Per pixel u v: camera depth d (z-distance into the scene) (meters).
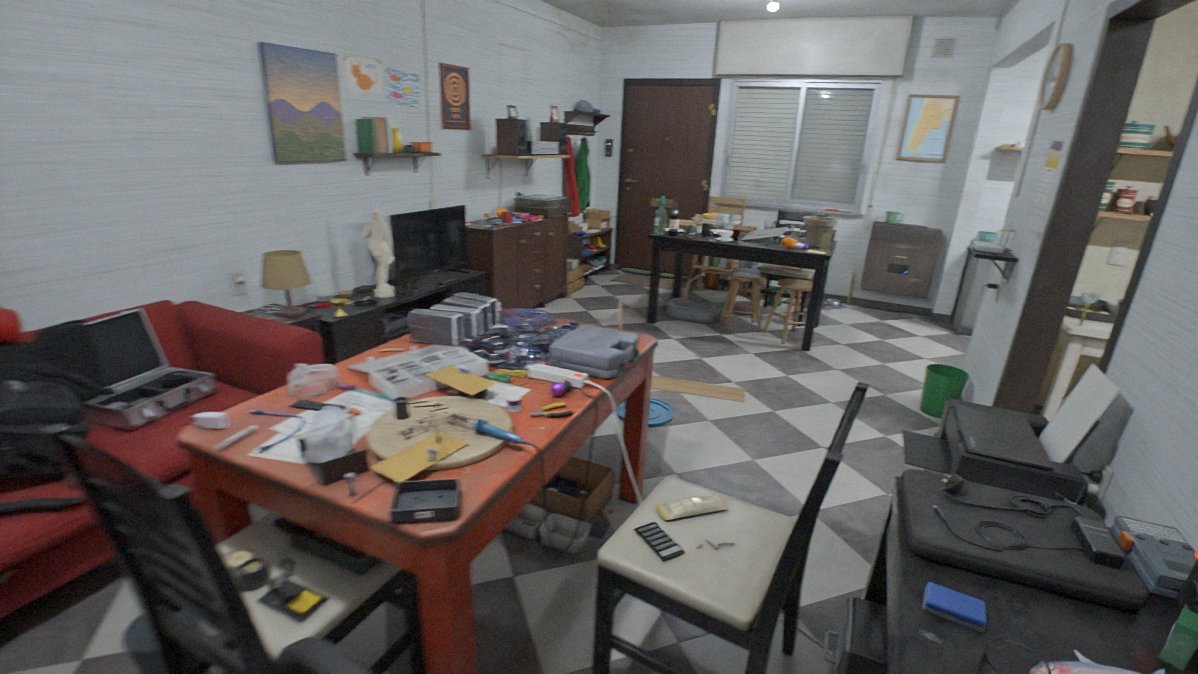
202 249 2.688
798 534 1.127
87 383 2.002
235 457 1.291
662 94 5.832
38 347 1.908
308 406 1.531
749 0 4.493
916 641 0.861
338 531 1.242
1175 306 1.343
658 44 5.696
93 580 1.848
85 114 2.162
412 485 1.183
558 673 1.620
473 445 1.352
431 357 1.803
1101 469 1.535
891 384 3.739
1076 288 2.925
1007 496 1.169
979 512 1.111
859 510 2.413
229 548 1.386
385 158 3.619
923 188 5.067
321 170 3.208
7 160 1.973
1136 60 2.095
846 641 1.263
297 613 1.192
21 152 2.006
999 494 1.175
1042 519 1.092
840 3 4.414
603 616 1.503
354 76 3.282
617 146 6.212
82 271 2.257
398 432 1.395
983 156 4.675
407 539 1.092
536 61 4.942
